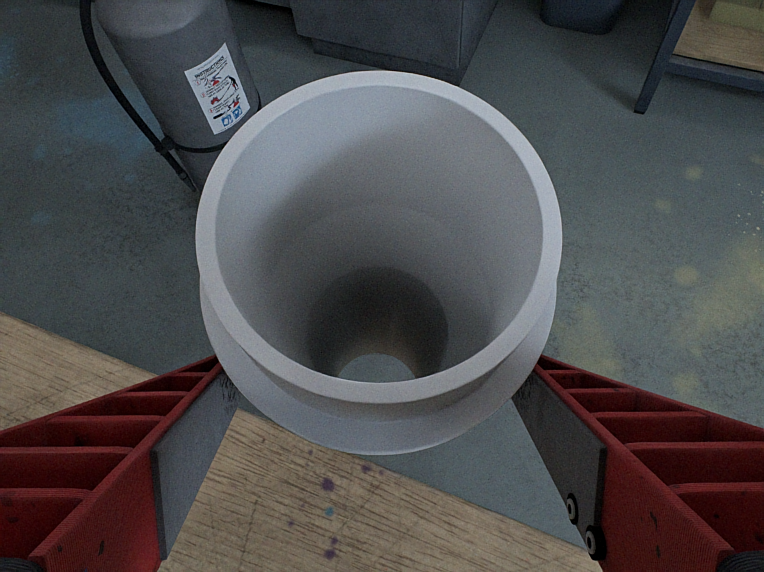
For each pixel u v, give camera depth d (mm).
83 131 1640
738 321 1236
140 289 1395
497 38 1666
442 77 1590
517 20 1691
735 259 1300
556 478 101
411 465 1161
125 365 364
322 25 1528
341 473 324
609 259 1326
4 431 86
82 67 1758
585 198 1404
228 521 318
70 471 80
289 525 314
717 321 1240
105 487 69
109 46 1790
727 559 56
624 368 1212
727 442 81
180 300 1373
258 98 1172
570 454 94
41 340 377
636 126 1486
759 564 54
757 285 1268
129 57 951
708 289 1274
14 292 1421
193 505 323
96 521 66
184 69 967
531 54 1627
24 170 1594
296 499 320
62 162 1596
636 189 1403
